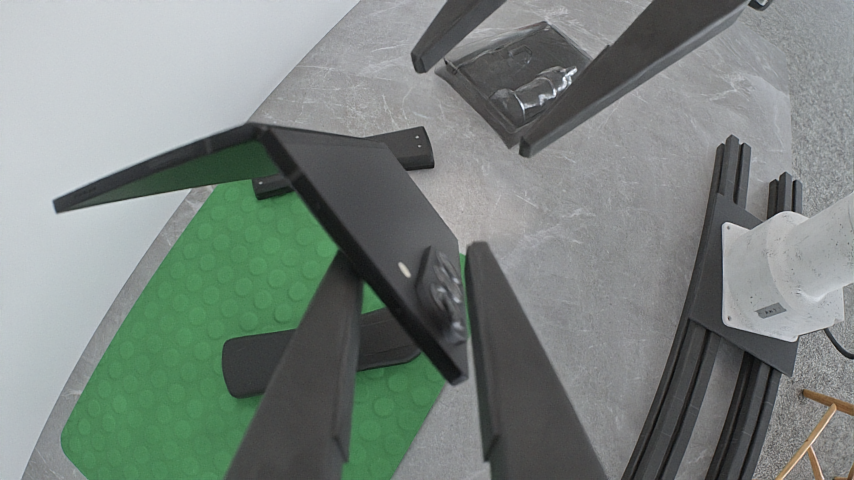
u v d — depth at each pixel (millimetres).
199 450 374
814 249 293
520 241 472
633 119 544
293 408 67
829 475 1011
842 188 1499
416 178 498
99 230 371
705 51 614
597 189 499
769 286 338
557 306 445
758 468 1058
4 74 206
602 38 604
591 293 450
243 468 58
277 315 431
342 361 76
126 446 369
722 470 349
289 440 63
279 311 432
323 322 83
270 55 500
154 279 440
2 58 198
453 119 531
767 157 534
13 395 312
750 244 374
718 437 387
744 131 550
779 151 540
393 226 124
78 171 316
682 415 368
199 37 377
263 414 66
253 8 425
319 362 75
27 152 256
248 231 465
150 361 406
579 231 478
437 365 90
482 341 80
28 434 344
